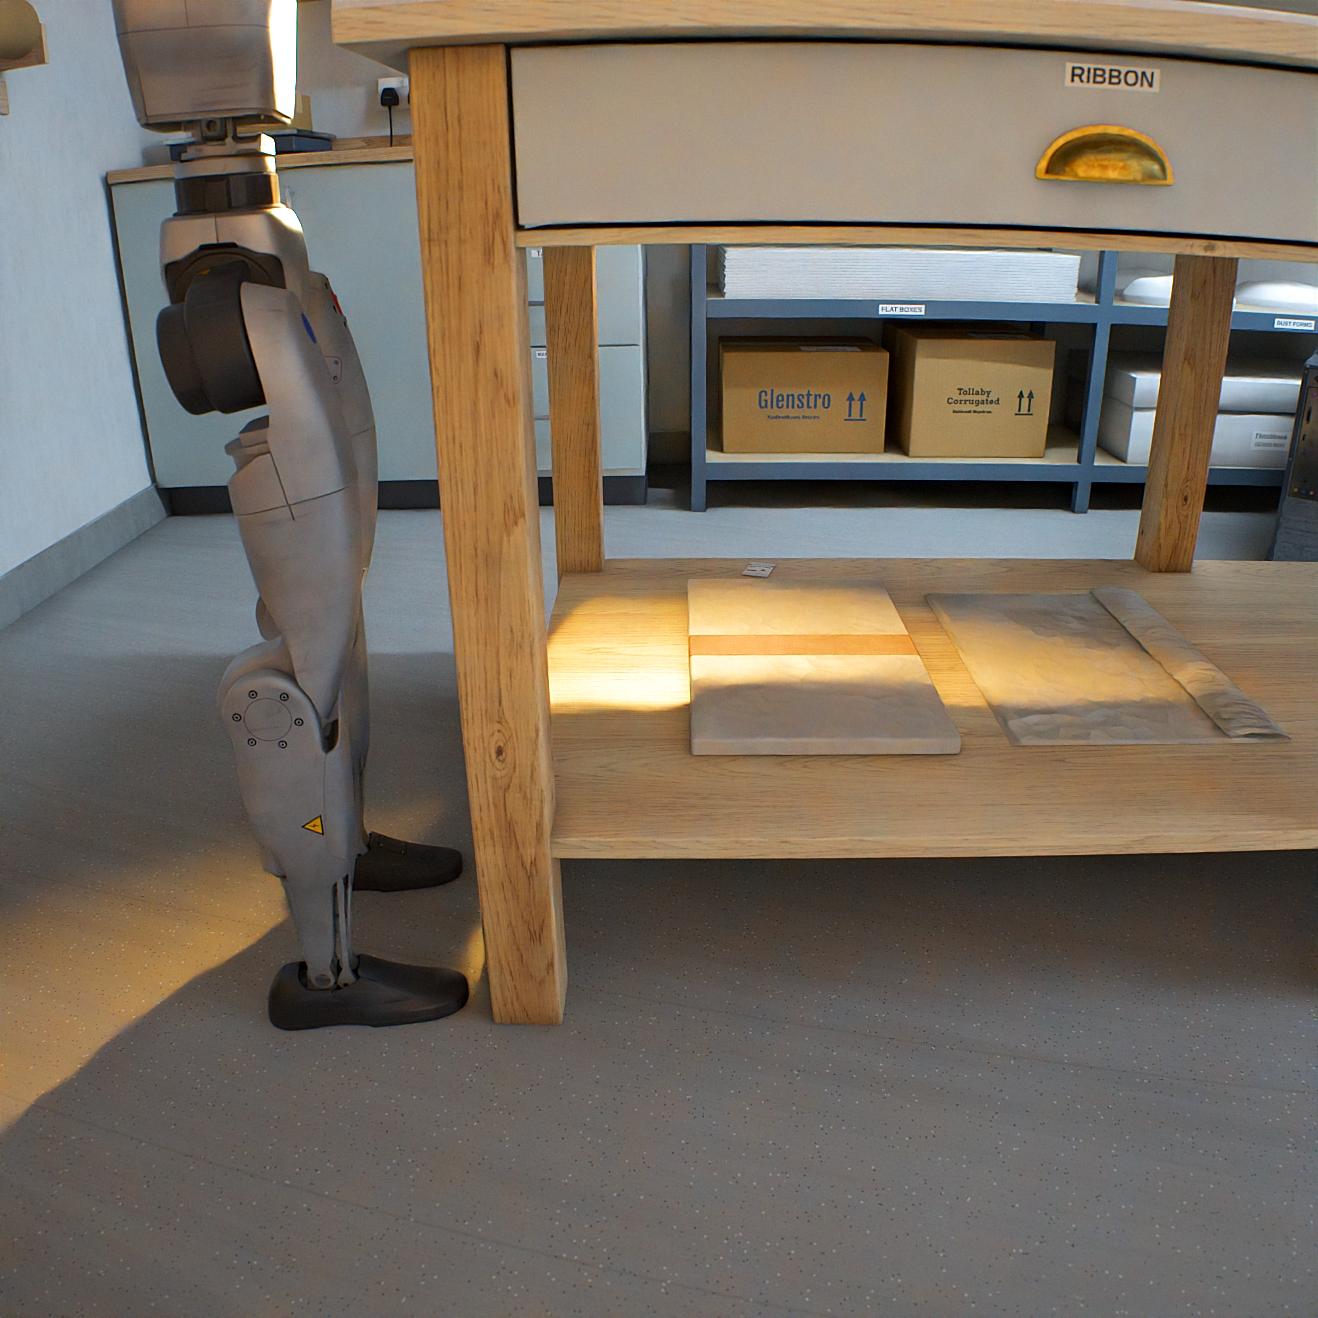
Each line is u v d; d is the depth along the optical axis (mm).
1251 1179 857
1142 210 735
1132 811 999
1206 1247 800
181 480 2756
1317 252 748
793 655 1299
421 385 2641
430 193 747
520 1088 992
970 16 652
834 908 1239
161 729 1681
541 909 1007
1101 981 1105
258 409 2673
